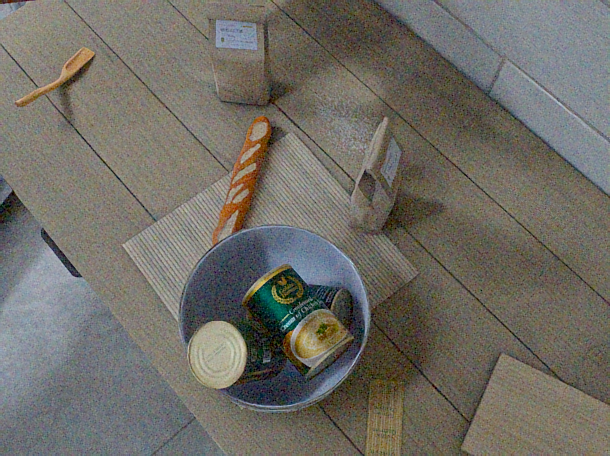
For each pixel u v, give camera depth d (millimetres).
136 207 1035
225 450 896
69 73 1119
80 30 1167
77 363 1795
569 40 909
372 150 858
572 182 1043
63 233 1020
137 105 1106
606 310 964
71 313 1849
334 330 776
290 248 930
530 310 965
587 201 1030
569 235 1009
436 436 900
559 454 877
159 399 1756
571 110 998
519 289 978
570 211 1024
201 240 1008
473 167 1055
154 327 962
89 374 1784
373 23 1165
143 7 1185
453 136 1077
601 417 895
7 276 1892
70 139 1083
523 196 1035
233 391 885
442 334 953
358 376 932
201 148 1074
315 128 1086
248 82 1042
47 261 1908
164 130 1087
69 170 1061
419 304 971
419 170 1054
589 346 944
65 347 1812
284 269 810
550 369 934
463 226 1017
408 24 1176
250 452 895
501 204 1030
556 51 941
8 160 1069
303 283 811
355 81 1120
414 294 976
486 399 905
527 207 1028
